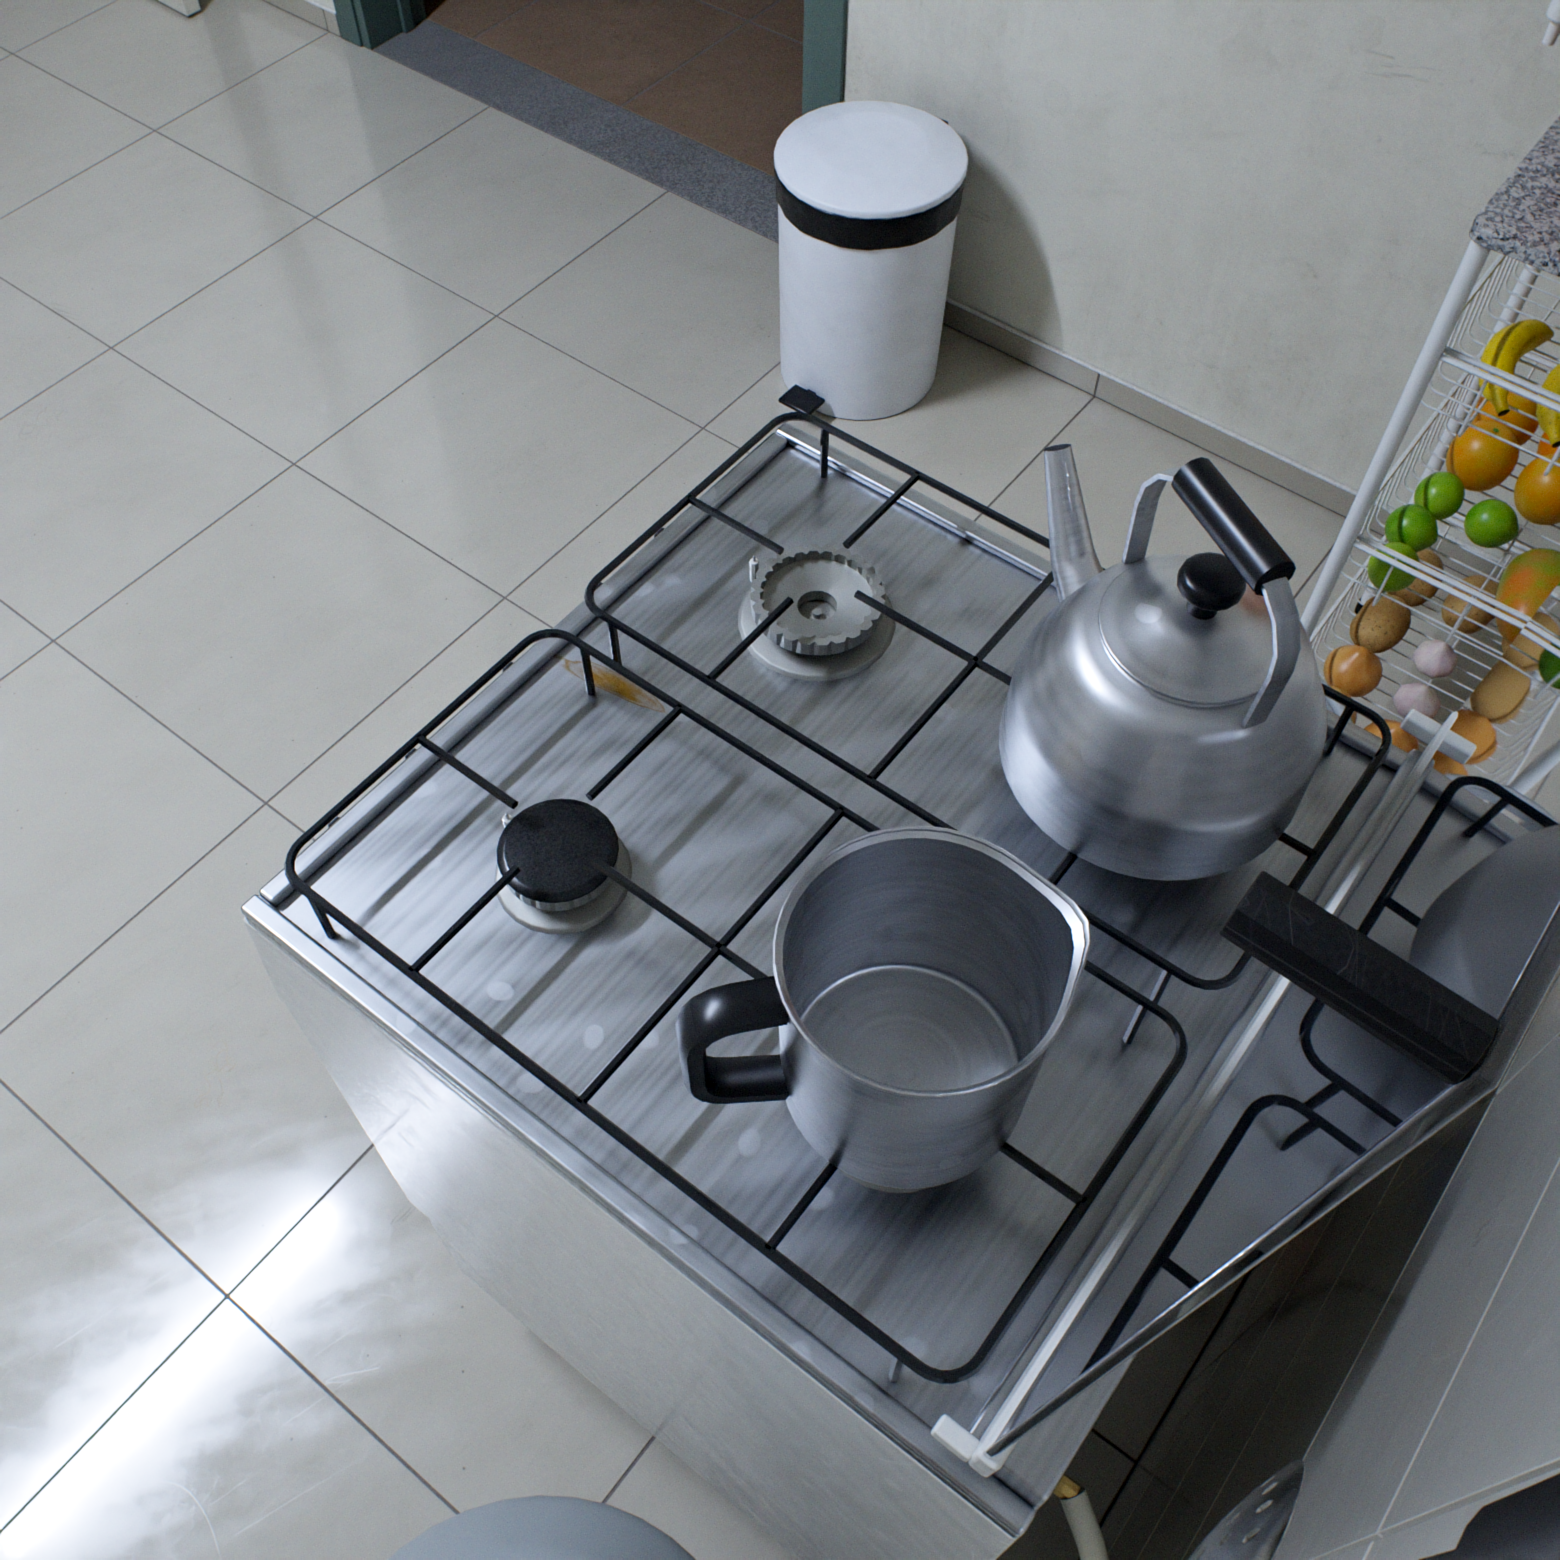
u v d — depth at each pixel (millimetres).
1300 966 251
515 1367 1514
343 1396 1497
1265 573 671
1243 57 1833
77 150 2731
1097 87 1988
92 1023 1730
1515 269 1498
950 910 720
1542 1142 657
